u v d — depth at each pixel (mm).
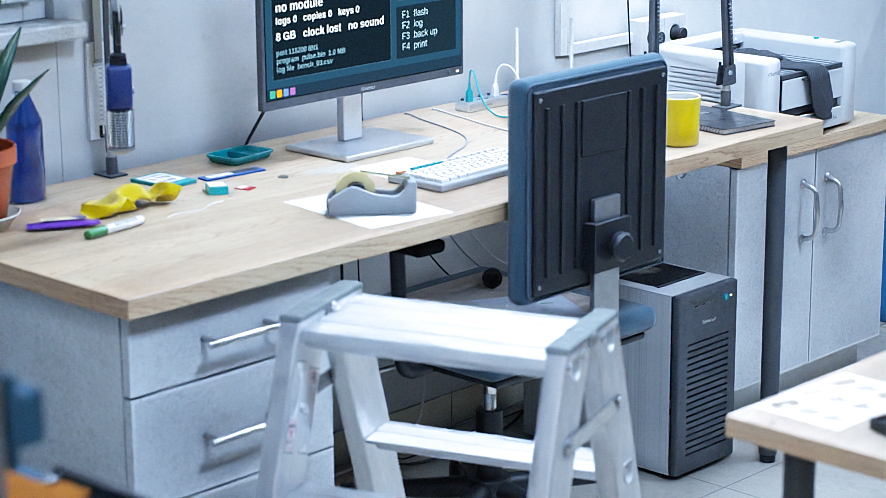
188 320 3344
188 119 4191
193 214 3714
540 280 3788
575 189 3816
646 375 4532
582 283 3893
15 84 3758
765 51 5035
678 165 4134
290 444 3013
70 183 3947
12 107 3547
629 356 4555
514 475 4220
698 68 4868
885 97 5995
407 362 3899
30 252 3475
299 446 3039
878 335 5537
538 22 4886
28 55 3894
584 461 3136
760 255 4830
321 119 4448
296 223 3649
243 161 4085
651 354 4512
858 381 2783
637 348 4536
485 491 4153
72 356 3367
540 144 3726
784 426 2620
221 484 3464
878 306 5230
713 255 4797
